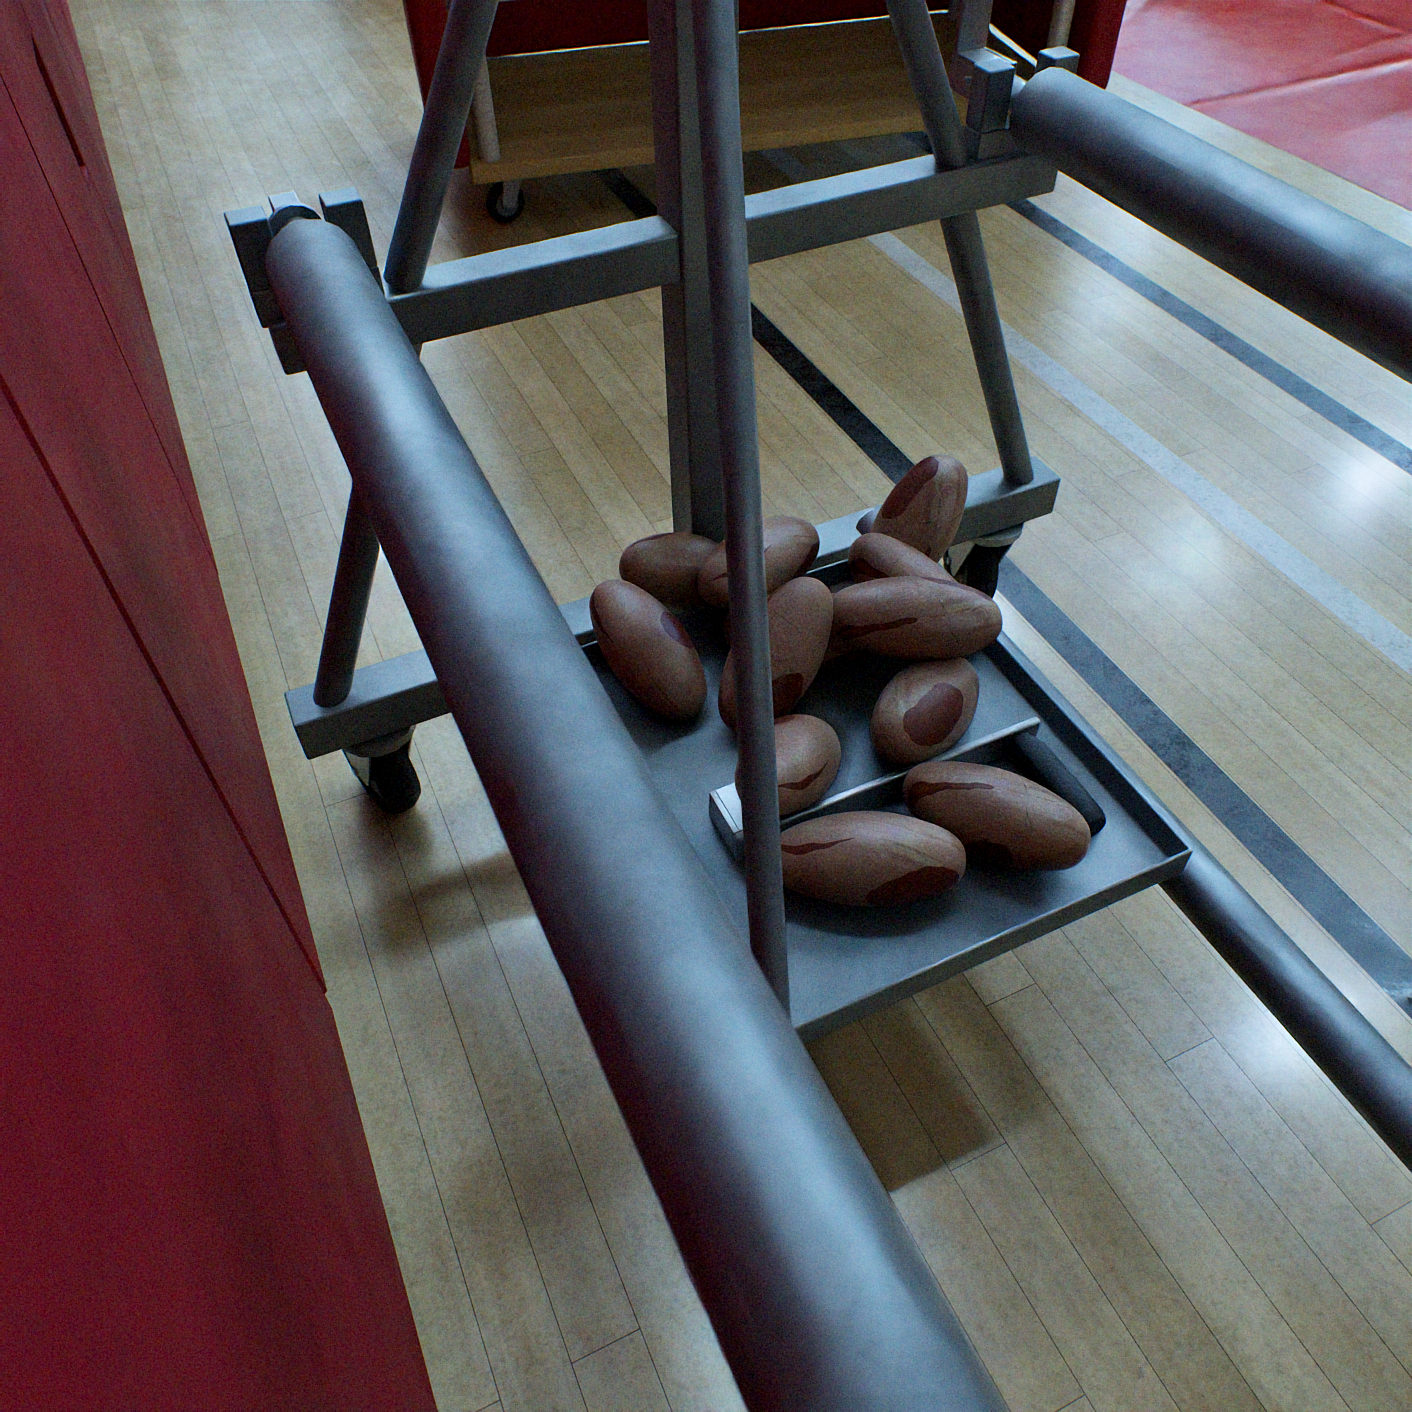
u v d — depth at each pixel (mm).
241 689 1139
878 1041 1051
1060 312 1940
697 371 978
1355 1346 875
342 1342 536
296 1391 426
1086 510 1575
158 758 589
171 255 2144
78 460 664
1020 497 1277
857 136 2184
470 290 849
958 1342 310
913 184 951
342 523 1586
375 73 2777
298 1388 430
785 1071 355
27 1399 226
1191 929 1125
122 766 501
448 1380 871
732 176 659
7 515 455
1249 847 1189
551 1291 912
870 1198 332
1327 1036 816
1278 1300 898
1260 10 2967
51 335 727
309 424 1753
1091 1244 928
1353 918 1129
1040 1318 892
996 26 2471
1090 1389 859
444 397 1797
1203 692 1339
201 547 1249
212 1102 452
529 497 1618
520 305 874
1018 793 858
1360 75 2646
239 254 771
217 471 1674
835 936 864
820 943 860
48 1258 257
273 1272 454
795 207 919
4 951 295
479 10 733
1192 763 1267
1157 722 1309
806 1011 822
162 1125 376
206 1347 343
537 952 1121
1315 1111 999
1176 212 809
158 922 467
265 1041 608
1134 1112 1001
